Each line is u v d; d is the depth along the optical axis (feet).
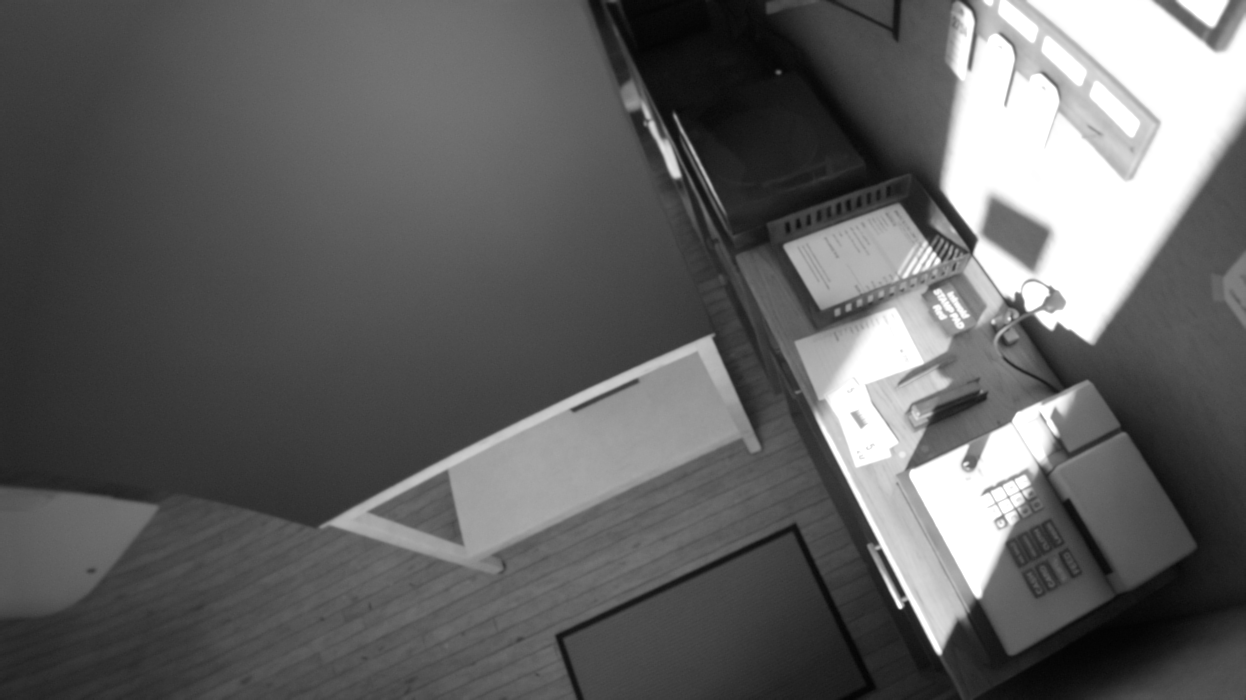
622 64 9.085
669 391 6.006
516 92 1.965
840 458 3.396
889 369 3.593
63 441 2.165
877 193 4.597
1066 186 2.695
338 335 2.441
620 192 2.689
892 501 3.313
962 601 2.806
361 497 3.596
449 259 2.476
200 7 1.348
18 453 2.147
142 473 2.449
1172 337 2.506
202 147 1.562
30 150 1.467
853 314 3.703
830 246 3.893
